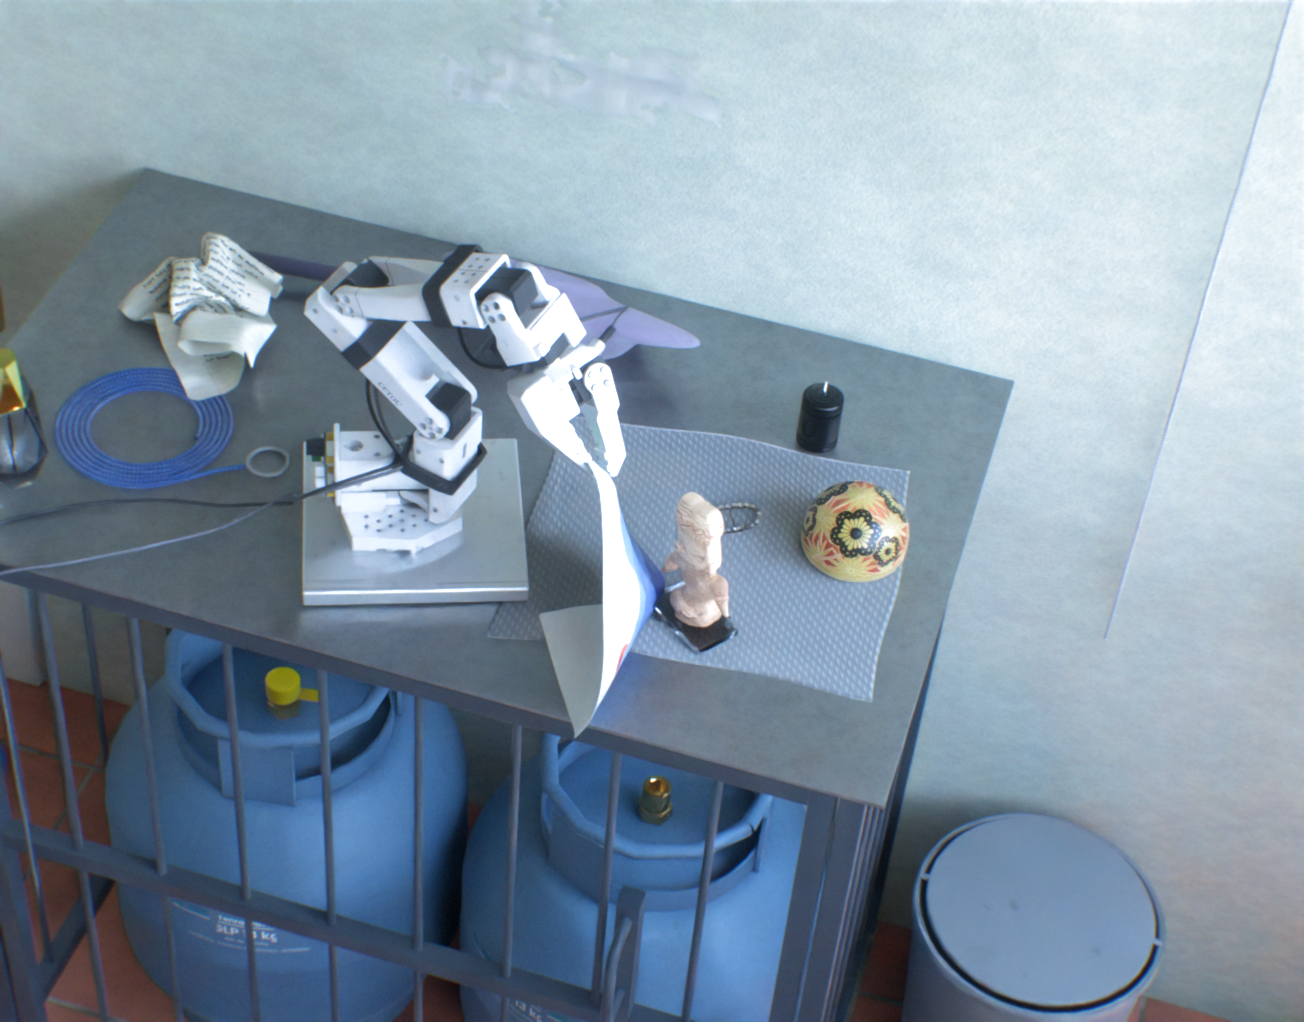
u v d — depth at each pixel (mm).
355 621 1884
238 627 1873
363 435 1903
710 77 2028
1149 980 2328
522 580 1904
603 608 1780
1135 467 2168
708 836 1913
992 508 2251
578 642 1878
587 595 1919
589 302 2089
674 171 2104
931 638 1910
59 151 2305
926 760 2506
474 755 2726
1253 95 1888
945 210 2046
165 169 2280
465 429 1861
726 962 2244
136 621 1954
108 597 1929
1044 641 2344
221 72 2182
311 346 2114
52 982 2494
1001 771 2483
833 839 1859
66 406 2036
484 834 2349
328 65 2140
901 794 2519
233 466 1995
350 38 2113
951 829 2566
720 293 2178
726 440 2058
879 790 1796
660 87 2048
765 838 2263
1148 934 2356
